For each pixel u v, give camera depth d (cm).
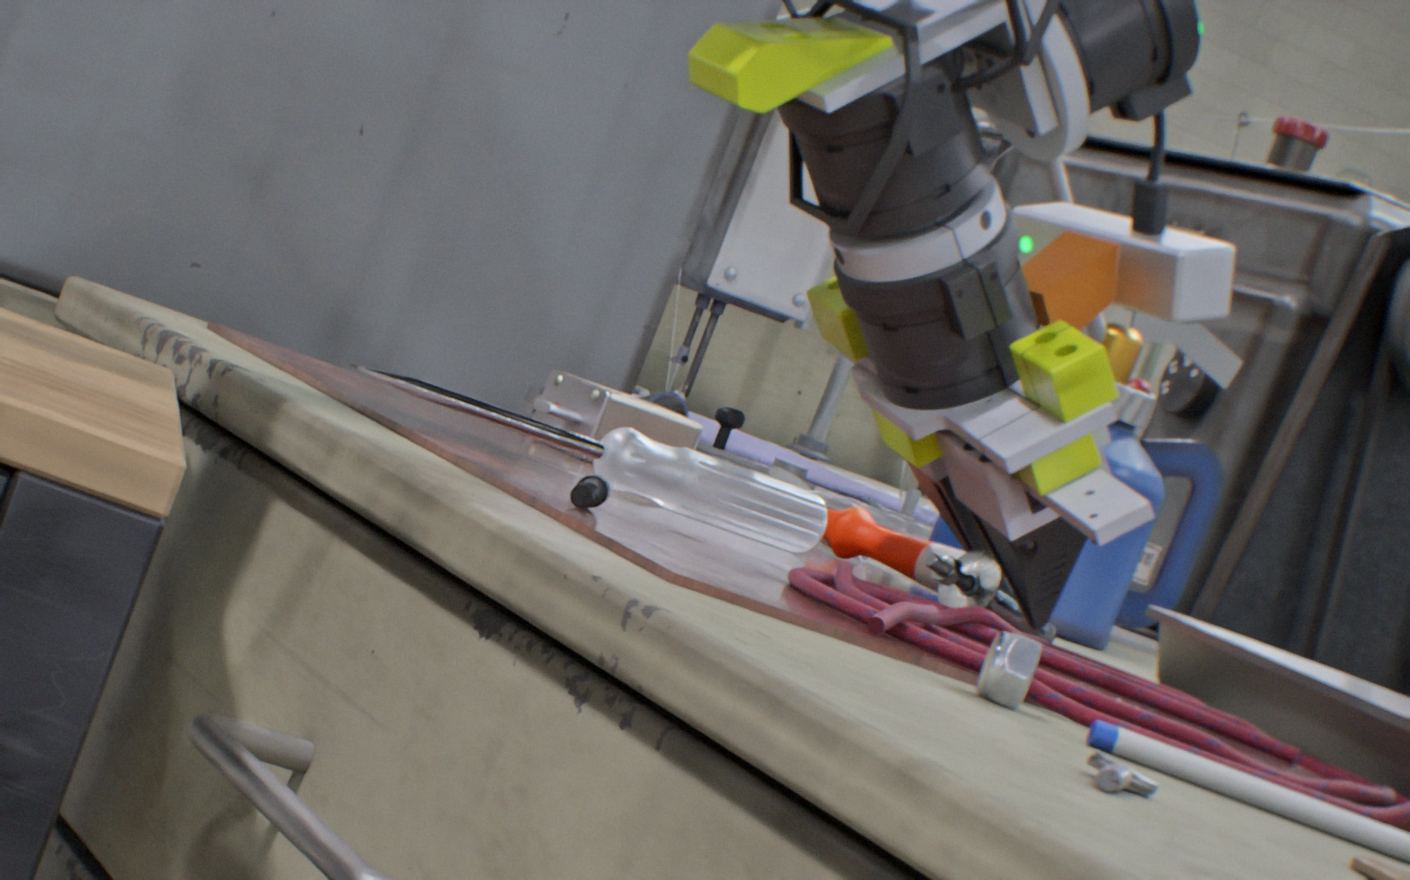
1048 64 104.6
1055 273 111.5
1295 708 111.5
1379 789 100.8
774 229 236.6
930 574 123.5
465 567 87.5
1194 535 142.6
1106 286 111.6
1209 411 174.2
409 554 94.4
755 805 72.1
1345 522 168.0
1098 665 109.2
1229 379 141.1
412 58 141.6
